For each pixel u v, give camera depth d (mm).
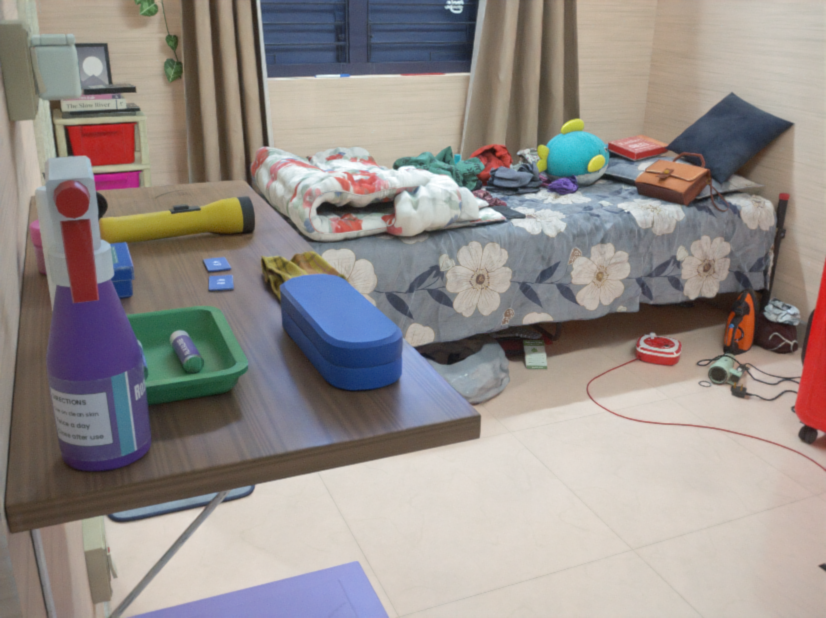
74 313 423
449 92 3383
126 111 2663
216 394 538
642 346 2973
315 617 962
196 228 869
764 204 3039
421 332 2604
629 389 2770
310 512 2092
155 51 2893
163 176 3053
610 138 3770
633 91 3731
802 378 2392
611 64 3637
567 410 2625
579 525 2056
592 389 2766
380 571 1883
